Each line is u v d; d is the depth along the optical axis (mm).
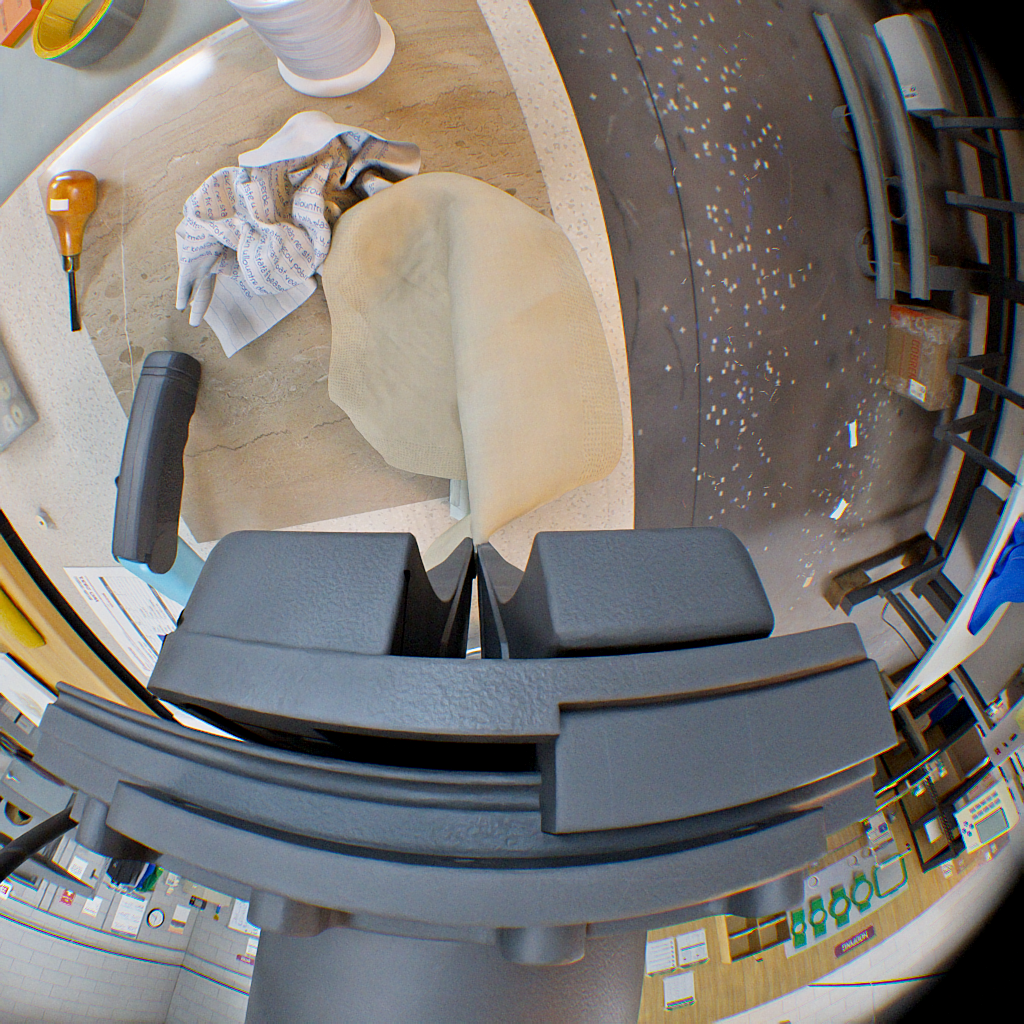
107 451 310
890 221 500
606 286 209
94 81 197
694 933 1293
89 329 253
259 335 243
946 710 1088
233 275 198
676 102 610
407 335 229
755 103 534
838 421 948
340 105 170
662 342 962
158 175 194
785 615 1420
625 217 813
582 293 145
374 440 263
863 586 1169
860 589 1170
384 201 159
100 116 167
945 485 917
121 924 2429
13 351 267
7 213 200
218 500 320
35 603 416
